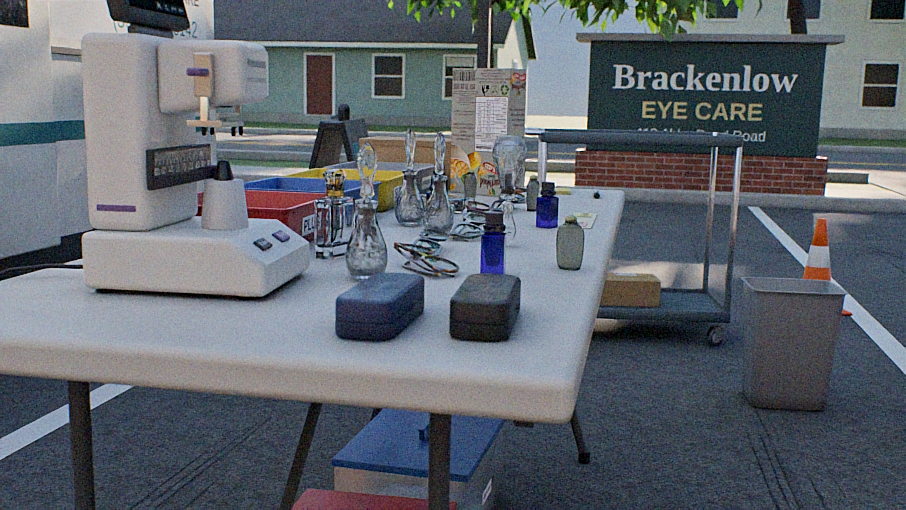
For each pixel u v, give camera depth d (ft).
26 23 11.011
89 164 3.639
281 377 2.863
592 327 3.639
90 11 12.593
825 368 9.811
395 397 2.799
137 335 3.069
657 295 12.891
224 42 3.596
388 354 2.910
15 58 10.862
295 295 3.733
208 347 2.944
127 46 3.536
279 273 3.736
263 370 2.871
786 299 9.695
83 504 3.705
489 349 2.995
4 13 10.628
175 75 3.632
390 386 2.796
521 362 2.855
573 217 4.391
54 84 11.924
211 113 16.255
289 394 2.870
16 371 3.055
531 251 4.946
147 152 3.562
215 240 3.569
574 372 2.817
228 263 3.570
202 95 3.588
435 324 3.308
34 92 11.232
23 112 11.054
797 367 9.842
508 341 3.099
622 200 7.823
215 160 16.506
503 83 7.487
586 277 4.253
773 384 9.913
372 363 2.823
